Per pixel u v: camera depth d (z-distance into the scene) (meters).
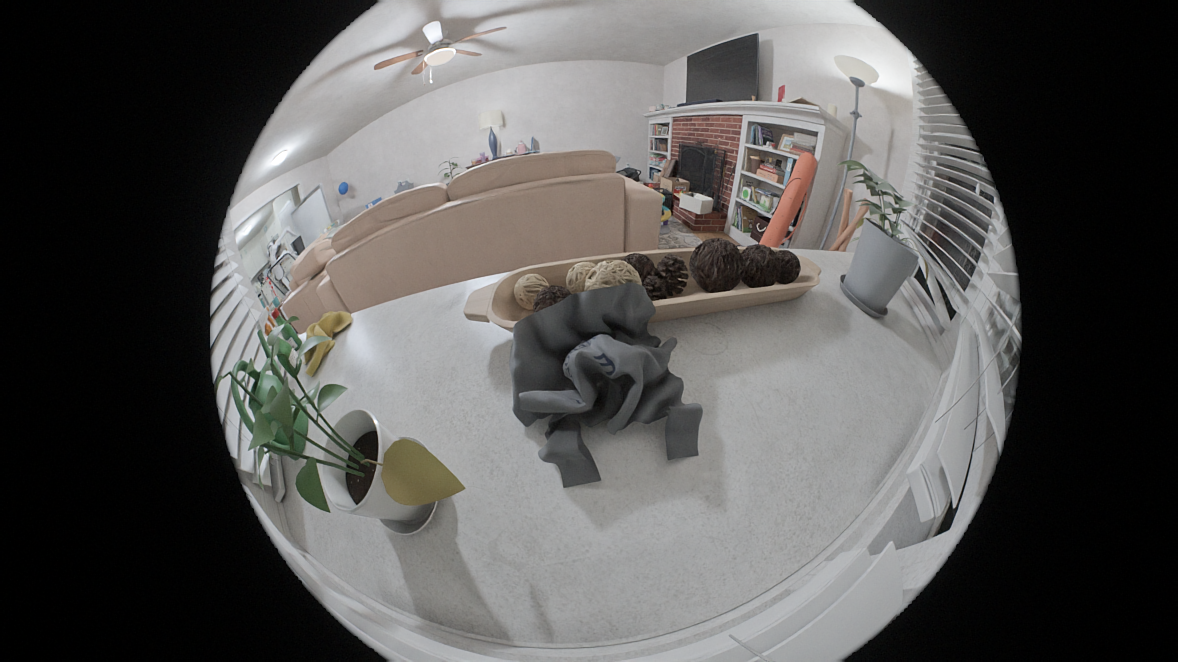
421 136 2.380
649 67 2.489
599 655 0.068
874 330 0.385
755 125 1.364
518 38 1.192
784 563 0.131
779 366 0.331
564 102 2.788
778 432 0.254
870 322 0.406
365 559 0.083
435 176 3.008
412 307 0.454
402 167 2.603
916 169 0.314
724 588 0.127
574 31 1.259
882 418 0.229
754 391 0.303
